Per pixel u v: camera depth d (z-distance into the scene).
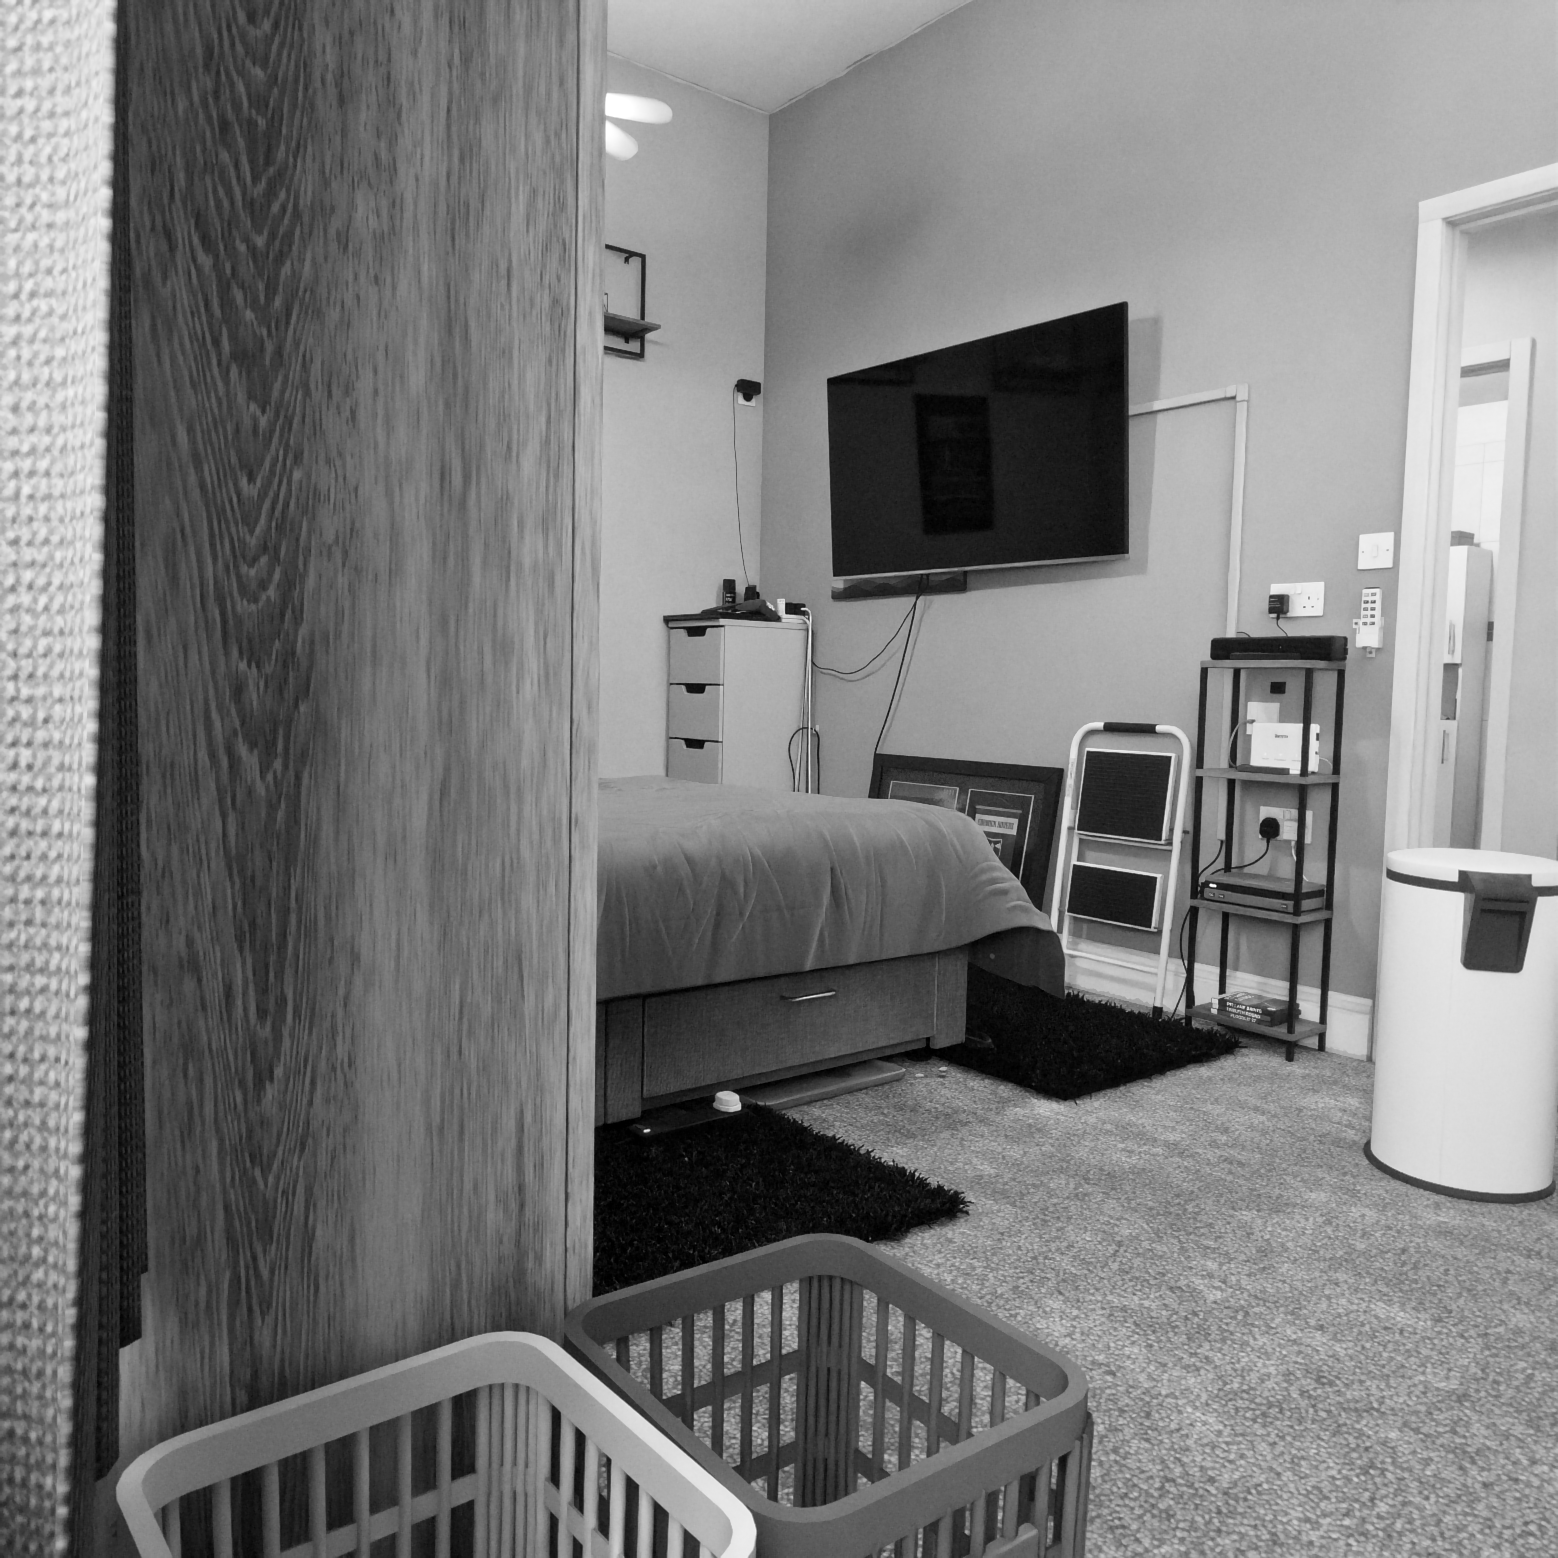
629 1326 0.743
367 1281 0.668
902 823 2.805
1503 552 4.074
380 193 0.634
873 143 4.398
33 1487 0.210
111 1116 0.307
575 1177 0.746
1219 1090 2.814
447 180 0.655
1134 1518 1.342
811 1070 2.729
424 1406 0.666
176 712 0.591
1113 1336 1.722
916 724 4.302
